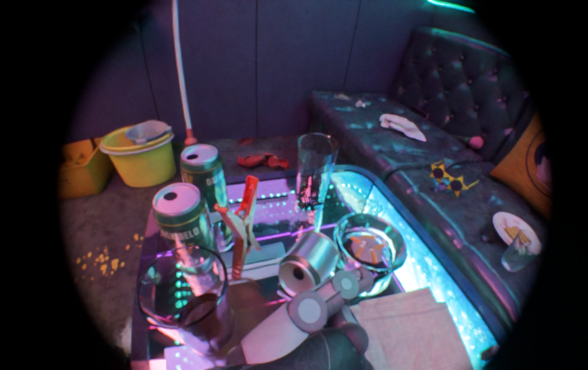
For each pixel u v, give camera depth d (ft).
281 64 4.085
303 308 0.375
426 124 3.887
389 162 2.606
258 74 4.079
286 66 4.138
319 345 0.324
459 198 2.212
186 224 0.806
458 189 2.198
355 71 4.618
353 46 4.243
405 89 4.813
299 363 0.295
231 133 4.691
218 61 3.706
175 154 4.576
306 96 4.672
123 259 2.672
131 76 3.347
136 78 3.401
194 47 3.429
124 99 3.537
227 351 0.764
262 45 3.760
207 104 4.138
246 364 0.292
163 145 3.566
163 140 3.526
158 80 3.561
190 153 1.093
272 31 3.653
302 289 0.912
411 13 4.057
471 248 1.711
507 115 2.835
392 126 3.336
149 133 3.907
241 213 1.087
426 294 1.023
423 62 4.167
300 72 4.296
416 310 0.951
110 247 2.766
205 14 3.155
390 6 3.871
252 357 0.299
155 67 3.409
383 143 2.992
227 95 4.152
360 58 4.453
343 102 4.165
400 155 2.925
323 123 4.045
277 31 3.677
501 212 2.018
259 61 3.928
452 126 3.753
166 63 3.434
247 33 3.554
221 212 0.906
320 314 0.377
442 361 0.780
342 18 3.824
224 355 0.752
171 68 3.515
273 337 0.322
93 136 3.698
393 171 2.583
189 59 3.525
